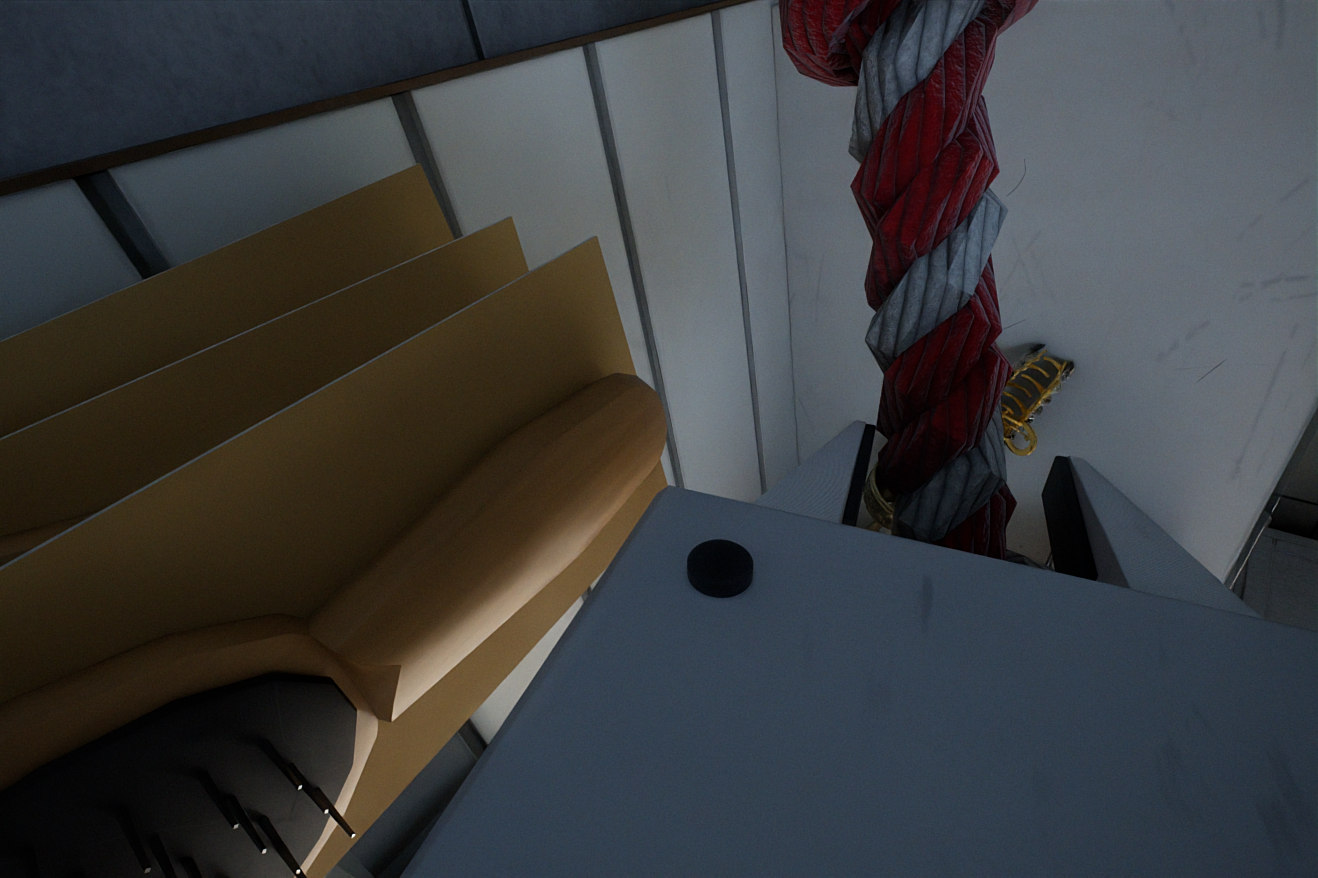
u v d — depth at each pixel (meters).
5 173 0.173
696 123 0.349
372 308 0.151
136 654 0.085
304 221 0.166
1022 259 0.353
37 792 0.073
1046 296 0.356
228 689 0.088
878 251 0.100
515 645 0.152
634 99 0.310
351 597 0.104
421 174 0.186
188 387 0.128
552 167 0.284
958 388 0.101
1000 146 0.331
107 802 0.078
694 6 0.353
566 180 0.292
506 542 0.120
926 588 0.053
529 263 0.289
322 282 0.174
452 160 0.247
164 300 0.149
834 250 0.429
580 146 0.293
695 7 0.334
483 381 0.131
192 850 0.087
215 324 0.158
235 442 0.096
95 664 0.084
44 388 0.137
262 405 0.139
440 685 0.136
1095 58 0.287
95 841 0.078
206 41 0.198
